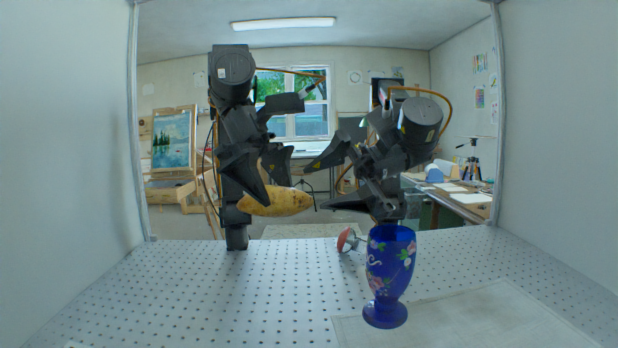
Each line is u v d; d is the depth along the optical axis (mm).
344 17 2762
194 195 1820
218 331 374
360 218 3394
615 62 286
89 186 487
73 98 424
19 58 264
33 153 326
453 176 1930
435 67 3772
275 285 514
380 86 614
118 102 590
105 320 358
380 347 334
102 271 504
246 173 368
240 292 487
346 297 467
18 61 263
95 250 490
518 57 582
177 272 550
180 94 3946
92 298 412
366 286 499
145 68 3829
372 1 2317
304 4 2408
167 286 491
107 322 354
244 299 464
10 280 249
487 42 2424
